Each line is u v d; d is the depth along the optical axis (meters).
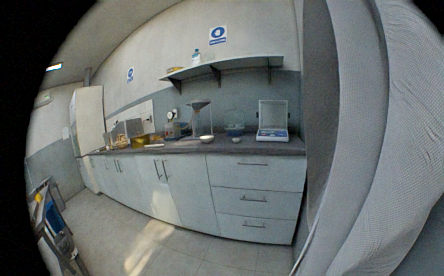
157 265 0.788
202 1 0.677
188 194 0.944
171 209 1.065
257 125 1.230
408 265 0.071
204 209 0.973
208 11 0.760
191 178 0.879
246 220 0.942
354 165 0.116
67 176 1.070
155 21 0.773
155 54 1.018
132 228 1.101
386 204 0.062
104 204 1.356
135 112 1.362
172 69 0.908
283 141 0.835
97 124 1.375
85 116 1.034
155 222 1.272
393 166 0.060
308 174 0.253
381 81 0.075
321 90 0.181
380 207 0.068
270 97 1.115
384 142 0.077
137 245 0.915
